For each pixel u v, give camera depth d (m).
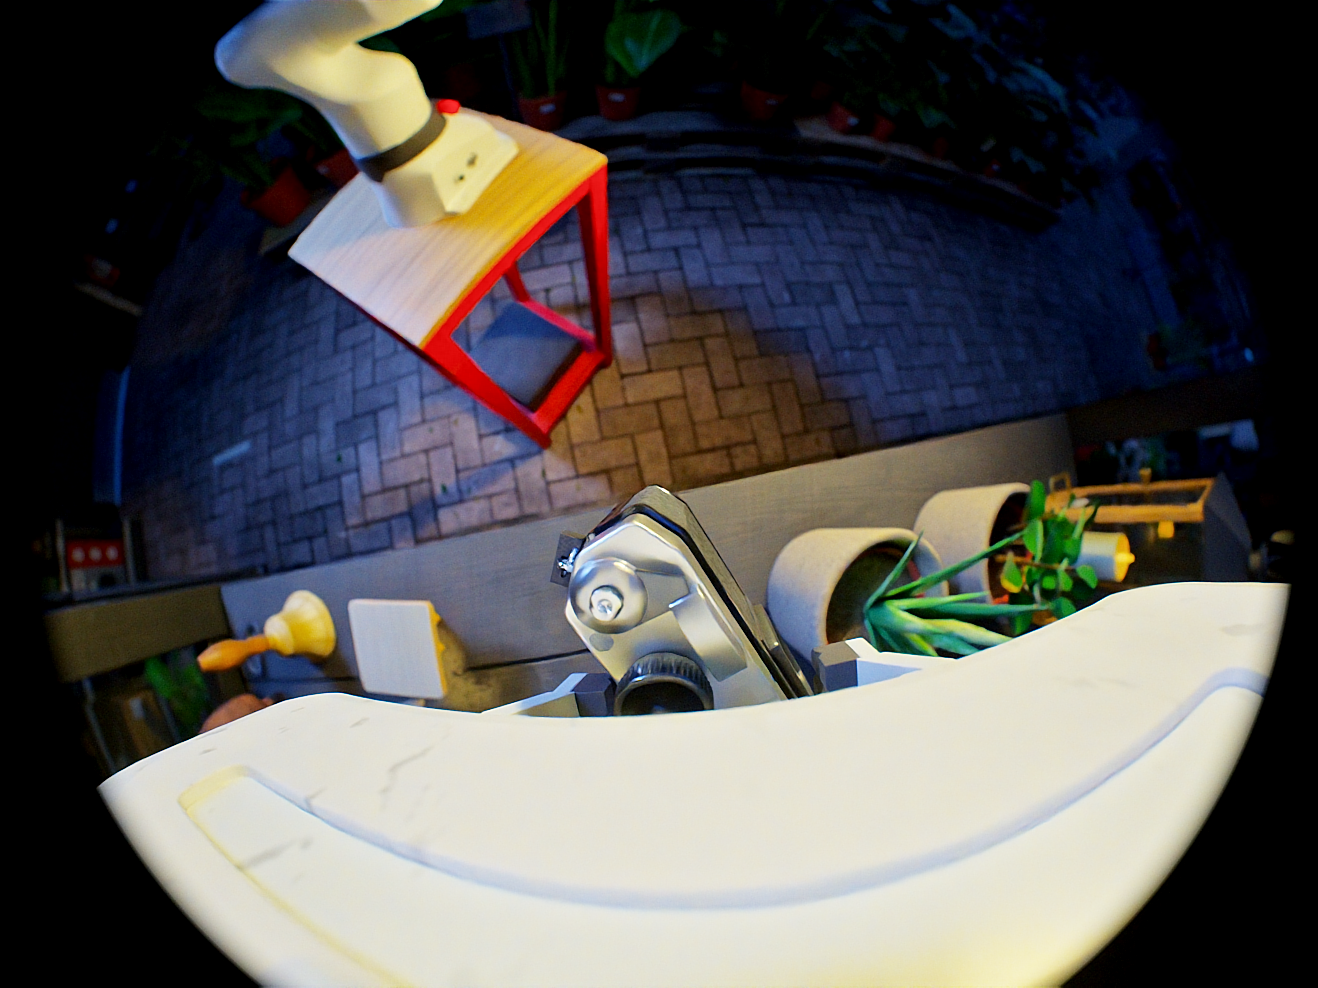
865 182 1.496
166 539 1.054
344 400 1.229
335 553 1.201
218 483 1.128
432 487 1.261
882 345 1.459
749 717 0.052
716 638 0.075
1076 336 1.683
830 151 1.325
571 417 1.318
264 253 0.950
